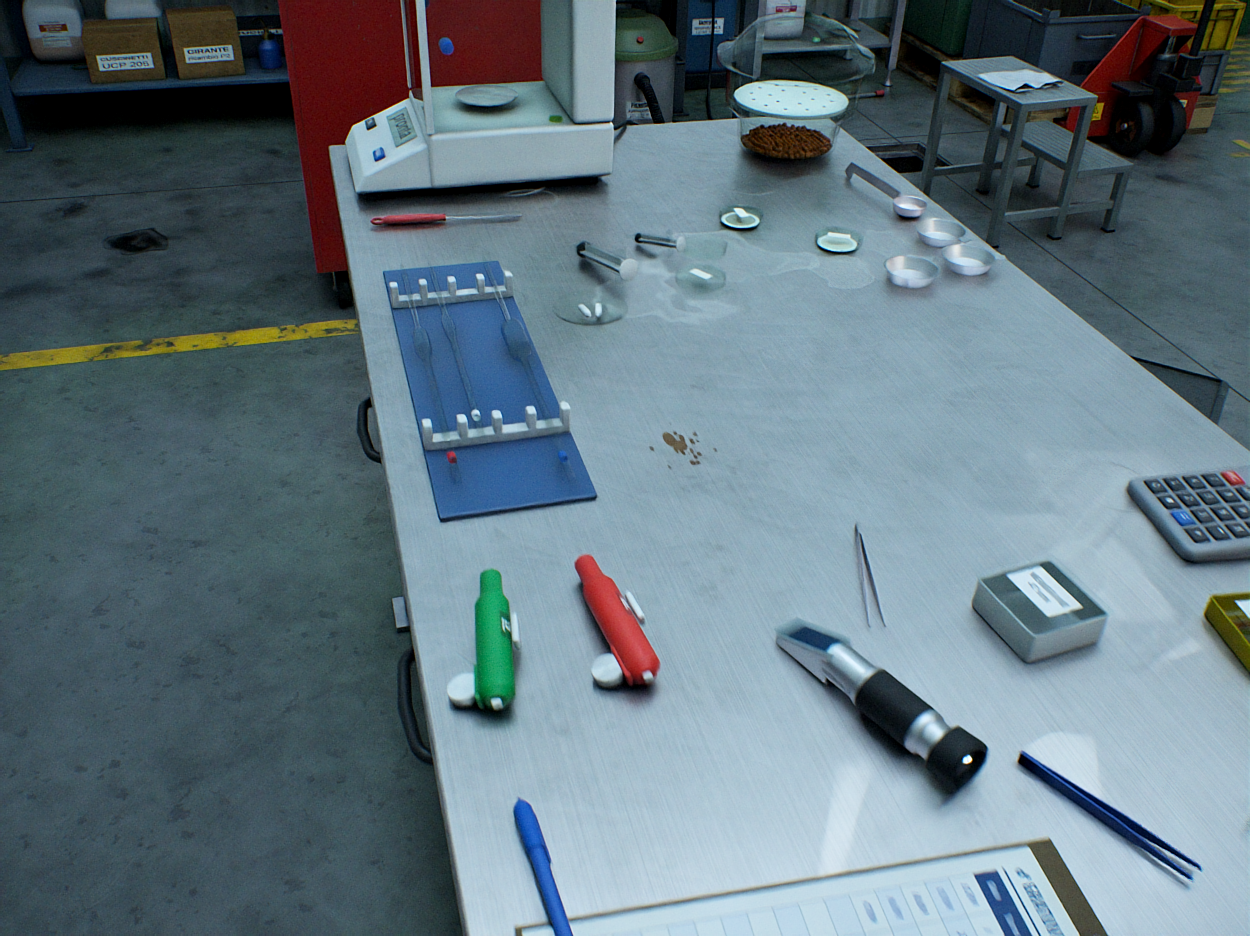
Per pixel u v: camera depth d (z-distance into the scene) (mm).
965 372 1121
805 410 1056
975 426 1041
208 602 2066
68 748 1783
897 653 797
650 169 1552
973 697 764
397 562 2171
